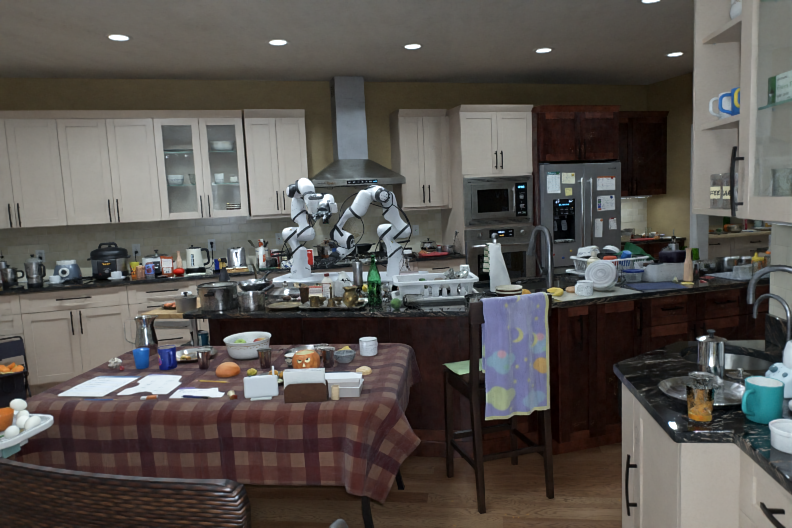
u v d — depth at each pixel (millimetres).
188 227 5525
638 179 6551
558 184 5754
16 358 4676
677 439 1392
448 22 3995
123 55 4456
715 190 1981
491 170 5712
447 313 2962
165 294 4961
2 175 4766
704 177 2052
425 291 3222
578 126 5812
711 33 1924
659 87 6650
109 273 4978
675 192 6538
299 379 2149
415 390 3316
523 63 5383
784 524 1227
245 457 2129
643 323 3262
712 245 6659
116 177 5011
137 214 5089
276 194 5381
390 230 4205
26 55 4329
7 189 4786
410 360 2860
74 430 2206
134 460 2188
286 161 5419
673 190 6565
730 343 2126
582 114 5811
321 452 2101
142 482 998
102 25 3712
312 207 4010
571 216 5882
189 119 5135
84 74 5012
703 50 2003
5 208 4802
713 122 1931
